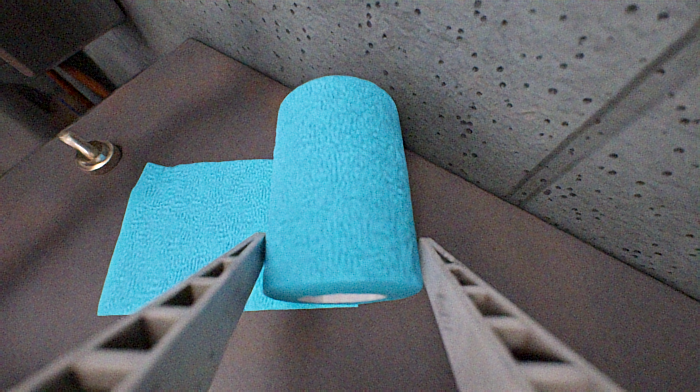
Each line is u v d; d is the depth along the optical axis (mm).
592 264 126
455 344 65
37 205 145
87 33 221
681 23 63
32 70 206
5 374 113
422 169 149
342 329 117
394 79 126
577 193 116
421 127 140
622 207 109
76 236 137
